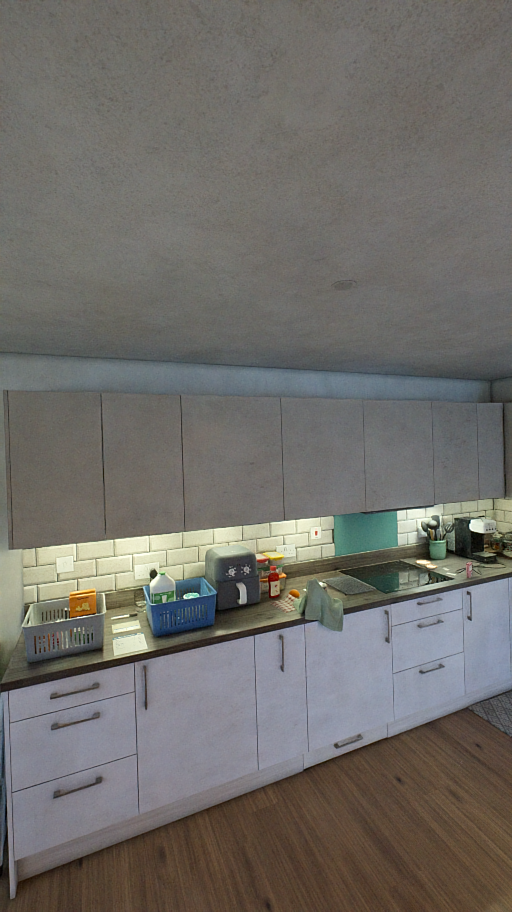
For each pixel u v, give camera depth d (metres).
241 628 2.046
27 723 1.668
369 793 2.091
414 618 2.489
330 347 2.264
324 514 2.486
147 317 1.673
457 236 1.098
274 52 0.574
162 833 1.906
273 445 2.352
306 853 1.791
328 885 1.657
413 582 2.644
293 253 1.165
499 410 3.113
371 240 1.105
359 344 2.218
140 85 0.619
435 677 2.554
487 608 2.743
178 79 0.611
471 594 2.642
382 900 1.596
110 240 1.064
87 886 1.682
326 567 2.923
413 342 2.211
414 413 2.776
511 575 2.807
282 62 0.590
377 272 1.309
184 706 1.925
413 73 0.613
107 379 2.362
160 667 1.882
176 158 0.775
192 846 1.839
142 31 0.540
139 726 1.843
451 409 2.913
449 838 1.839
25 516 1.854
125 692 1.820
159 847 1.839
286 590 2.578
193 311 1.619
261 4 0.512
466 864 1.723
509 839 1.826
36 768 1.679
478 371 3.159
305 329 1.909
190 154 0.766
